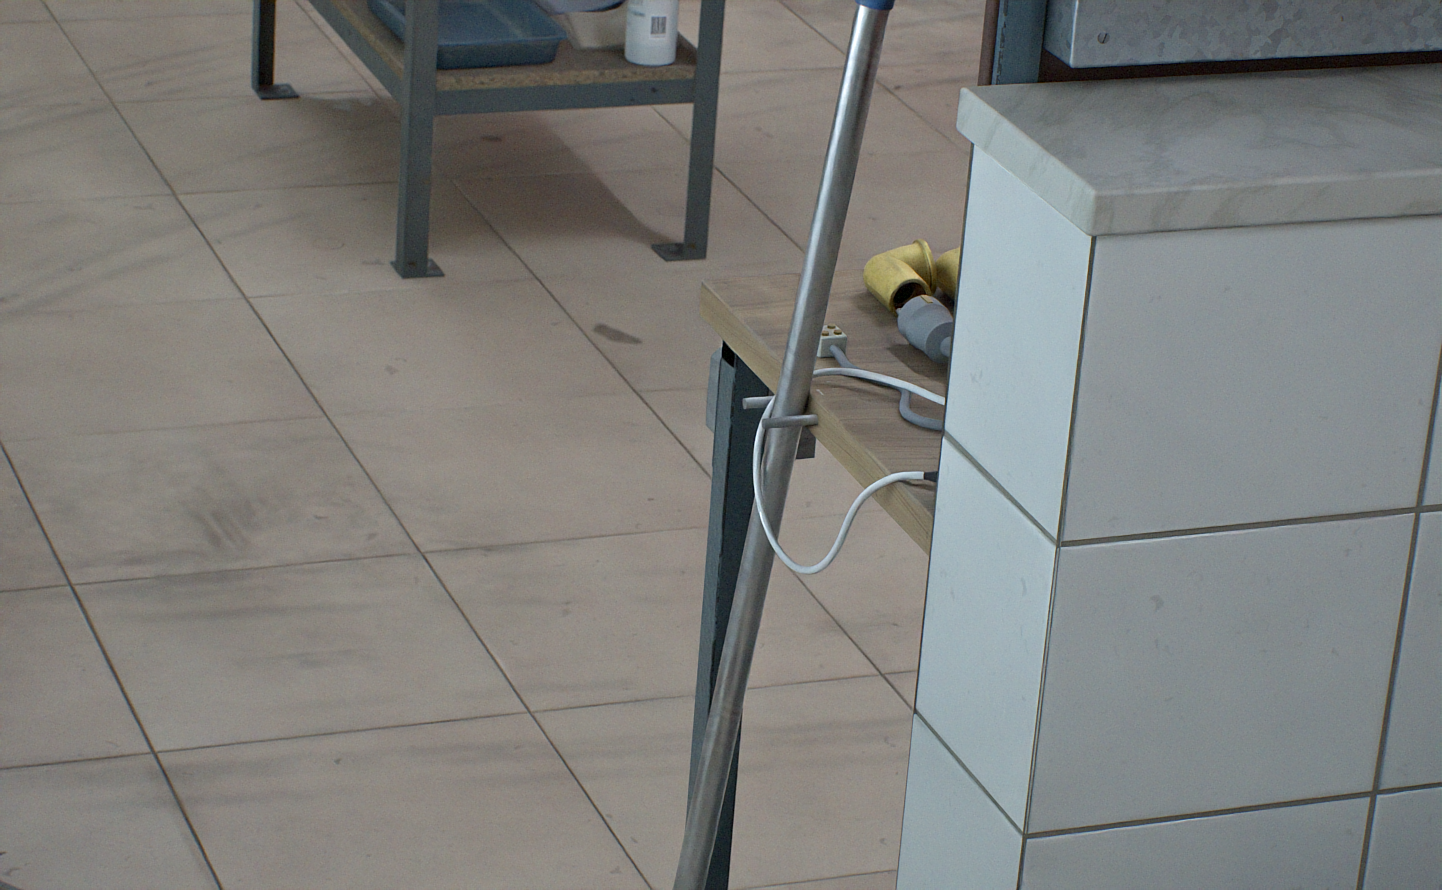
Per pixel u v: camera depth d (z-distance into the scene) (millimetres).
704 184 5364
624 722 4124
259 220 5426
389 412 4838
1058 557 2397
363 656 4220
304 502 4575
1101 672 2442
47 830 3825
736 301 2916
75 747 3985
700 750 3080
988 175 2447
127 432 4729
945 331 2812
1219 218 2329
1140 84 2485
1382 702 2532
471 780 3982
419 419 4825
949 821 2580
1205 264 2348
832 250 2717
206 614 4286
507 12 5418
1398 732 2547
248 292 5173
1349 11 2493
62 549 4411
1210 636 2461
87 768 3946
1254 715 2499
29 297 5102
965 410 2506
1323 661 2501
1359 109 2470
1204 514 2422
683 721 4135
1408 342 2426
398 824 3887
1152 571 2425
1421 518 2485
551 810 3936
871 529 4621
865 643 4340
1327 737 2527
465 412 4856
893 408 2747
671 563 4494
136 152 5645
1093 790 2477
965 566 2524
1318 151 2387
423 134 5185
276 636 4249
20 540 4424
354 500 4590
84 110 5798
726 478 2980
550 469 4714
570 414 4874
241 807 3896
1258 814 2534
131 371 4899
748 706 4178
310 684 4151
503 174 5672
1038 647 2429
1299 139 2406
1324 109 2465
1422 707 2546
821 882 3841
